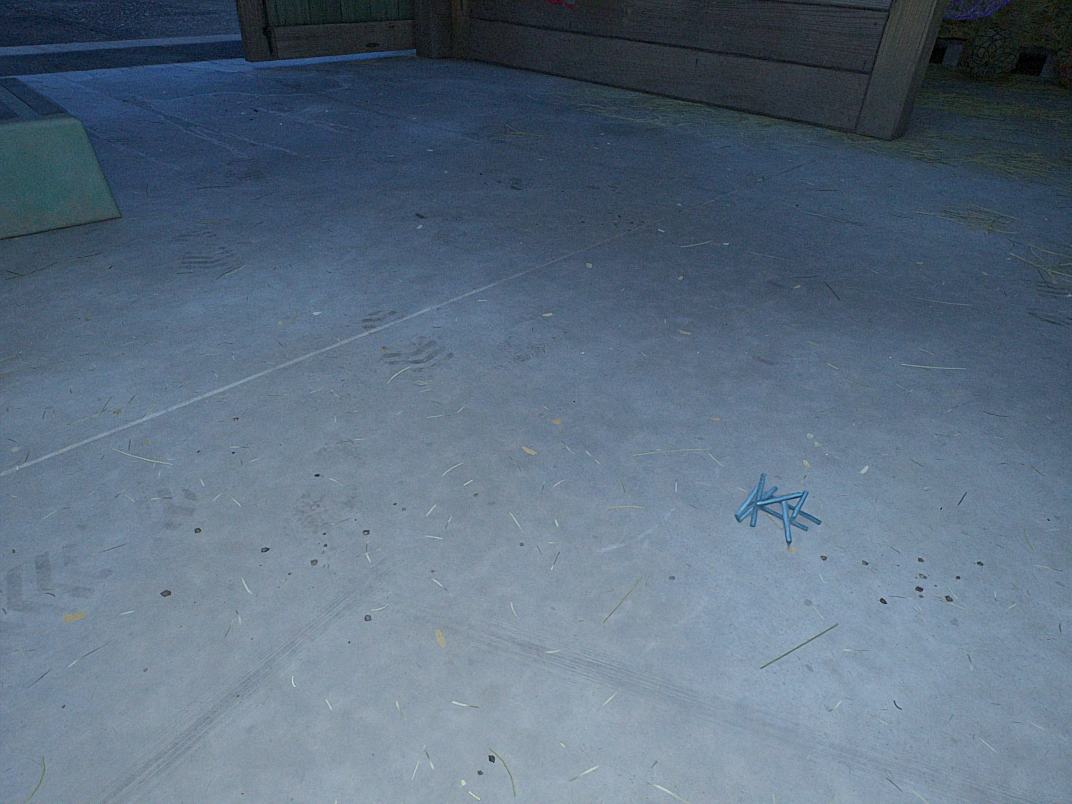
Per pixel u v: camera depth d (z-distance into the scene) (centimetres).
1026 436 96.0
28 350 105.1
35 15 470.4
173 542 73.5
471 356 108.6
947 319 126.4
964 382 107.7
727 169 207.1
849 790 54.4
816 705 60.4
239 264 134.9
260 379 100.8
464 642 64.4
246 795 52.3
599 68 318.5
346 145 213.6
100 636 63.5
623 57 307.7
